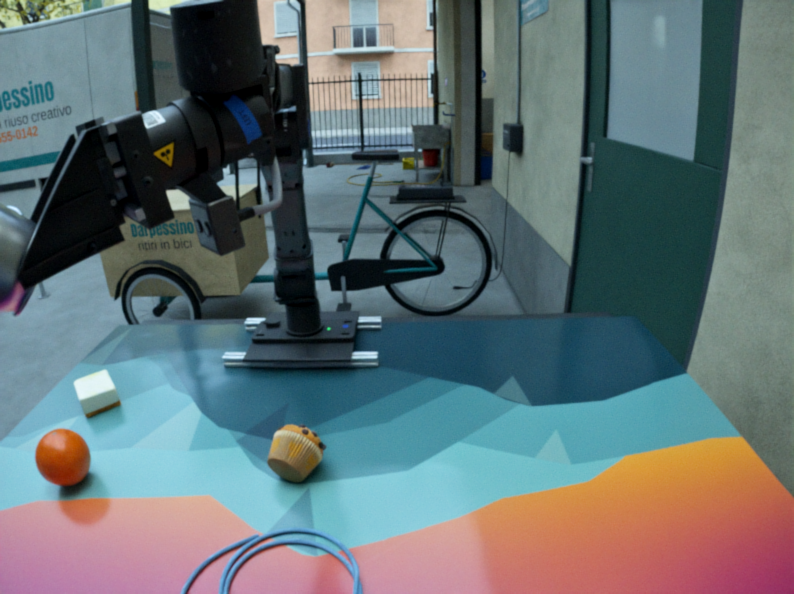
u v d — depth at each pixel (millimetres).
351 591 409
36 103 3894
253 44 290
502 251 3547
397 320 967
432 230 4667
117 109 3972
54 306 3145
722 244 956
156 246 2389
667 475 522
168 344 877
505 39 3042
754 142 801
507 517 492
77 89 3867
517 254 3065
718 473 509
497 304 3026
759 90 759
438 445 612
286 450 531
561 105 2048
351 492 536
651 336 859
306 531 476
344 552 455
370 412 683
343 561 439
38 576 384
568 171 2029
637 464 549
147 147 255
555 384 731
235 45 277
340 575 427
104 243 263
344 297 2756
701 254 1073
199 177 319
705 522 442
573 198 1987
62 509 473
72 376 759
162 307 2437
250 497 525
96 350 851
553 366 781
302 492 536
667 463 542
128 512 485
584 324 919
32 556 404
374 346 864
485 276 2764
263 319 930
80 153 238
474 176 6823
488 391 723
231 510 504
